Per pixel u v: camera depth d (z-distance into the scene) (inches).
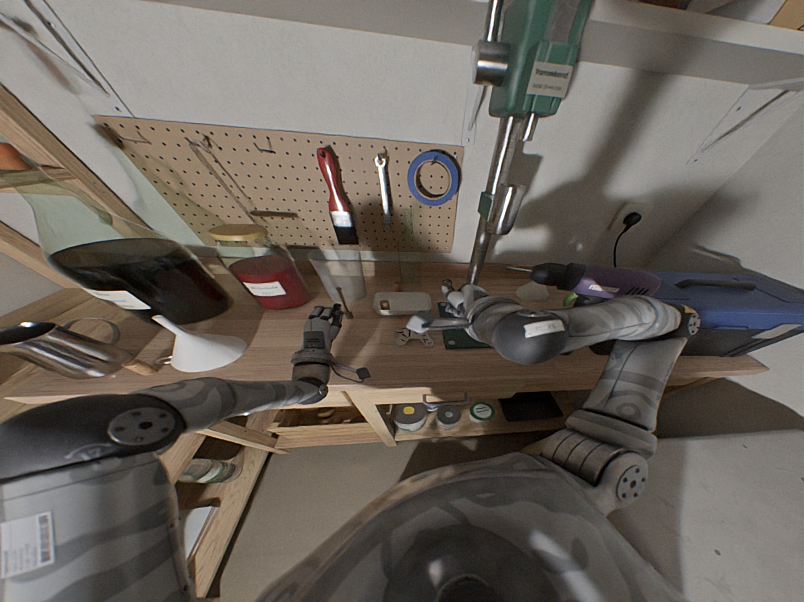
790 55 12.60
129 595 4.76
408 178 19.50
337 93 16.47
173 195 20.52
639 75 16.89
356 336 20.78
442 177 20.99
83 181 18.43
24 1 12.56
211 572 28.16
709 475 14.68
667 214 26.31
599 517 6.67
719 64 14.54
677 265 28.44
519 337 6.29
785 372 20.47
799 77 15.46
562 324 6.44
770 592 10.82
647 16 10.96
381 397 20.22
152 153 18.04
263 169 19.45
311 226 23.80
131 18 13.37
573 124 18.95
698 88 17.72
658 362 9.53
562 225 26.44
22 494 4.52
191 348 16.18
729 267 23.79
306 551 32.69
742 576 11.17
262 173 19.68
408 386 17.80
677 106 18.51
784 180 20.07
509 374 18.57
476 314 8.93
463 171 21.15
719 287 18.57
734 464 15.32
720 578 11.07
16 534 4.38
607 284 14.07
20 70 14.58
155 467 5.82
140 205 21.42
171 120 16.96
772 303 17.02
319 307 16.46
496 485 7.06
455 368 18.67
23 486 4.55
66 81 15.09
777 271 20.67
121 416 5.52
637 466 8.50
